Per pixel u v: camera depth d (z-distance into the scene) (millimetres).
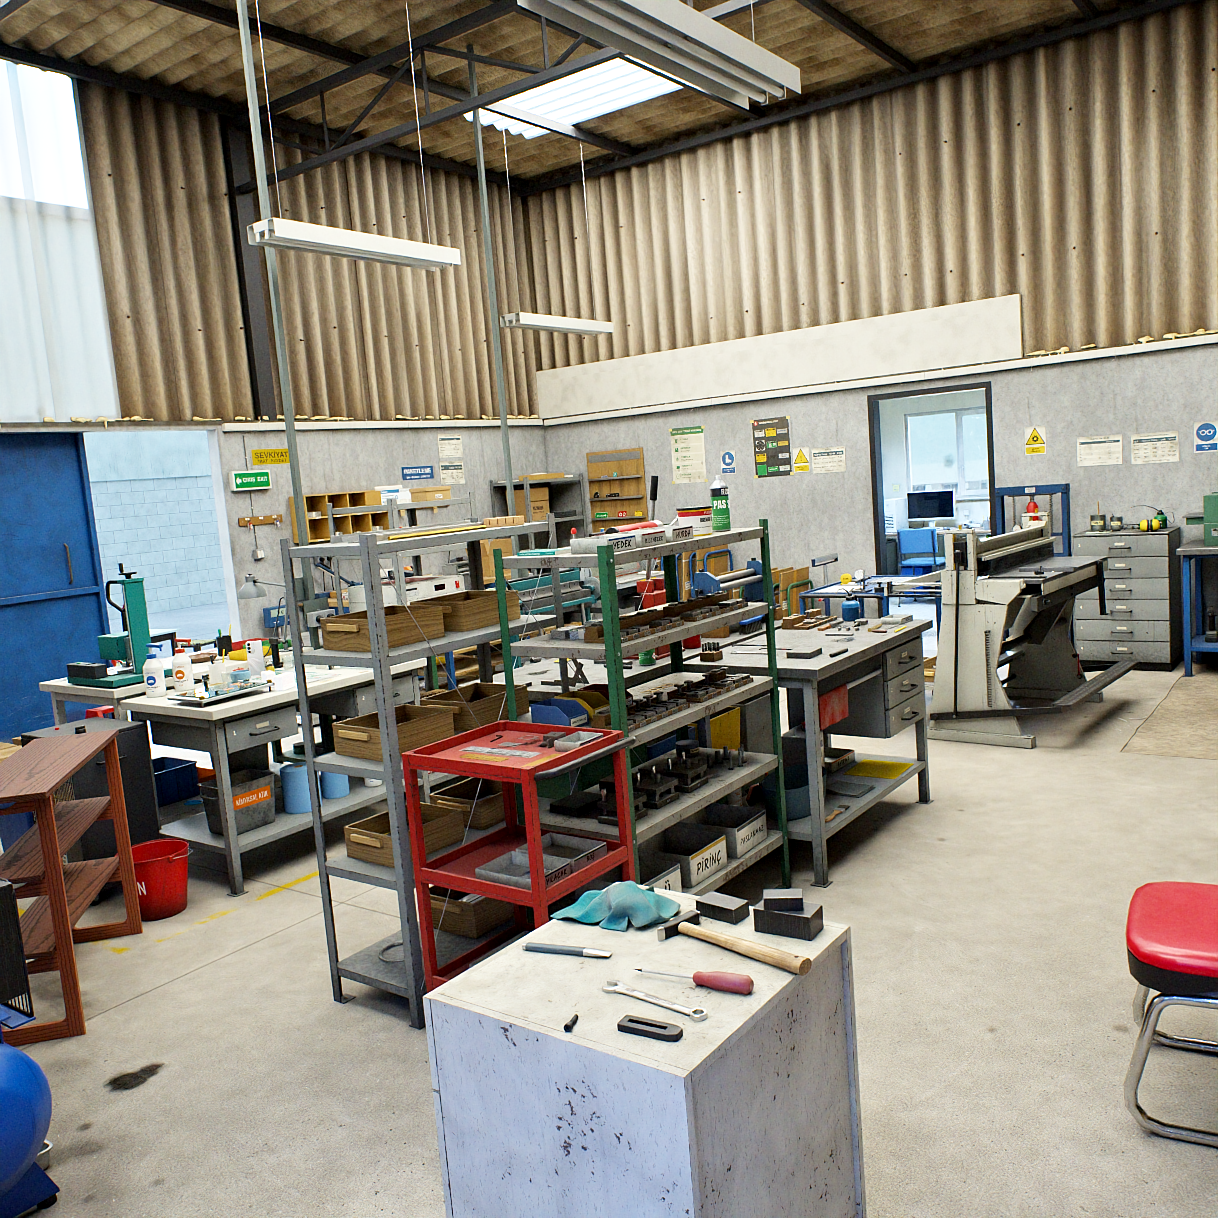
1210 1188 2309
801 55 7809
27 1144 2371
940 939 3590
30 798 3273
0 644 6814
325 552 3210
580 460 10541
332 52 6935
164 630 10389
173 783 5288
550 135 9188
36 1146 2414
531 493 10070
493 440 10175
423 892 3140
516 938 3358
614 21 3044
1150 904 2664
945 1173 2426
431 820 3664
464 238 9960
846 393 8837
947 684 6007
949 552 5882
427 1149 2670
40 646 7013
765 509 9427
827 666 4032
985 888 3975
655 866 3623
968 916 3748
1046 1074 2774
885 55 7695
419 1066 3060
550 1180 1689
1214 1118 2543
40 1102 2418
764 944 1896
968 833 4556
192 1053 3237
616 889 2039
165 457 17932
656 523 3924
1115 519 7657
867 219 8593
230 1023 3406
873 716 4649
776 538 9405
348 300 8824
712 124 9251
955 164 8138
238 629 8006
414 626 3398
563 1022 1680
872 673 4522
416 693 5332
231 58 7137
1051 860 4189
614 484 10324
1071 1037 2937
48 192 6911
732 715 4971
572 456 10592
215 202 7880
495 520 3673
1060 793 4977
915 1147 2525
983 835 4519
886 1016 3125
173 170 7585
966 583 5845
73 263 7018
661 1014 1680
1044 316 7917
